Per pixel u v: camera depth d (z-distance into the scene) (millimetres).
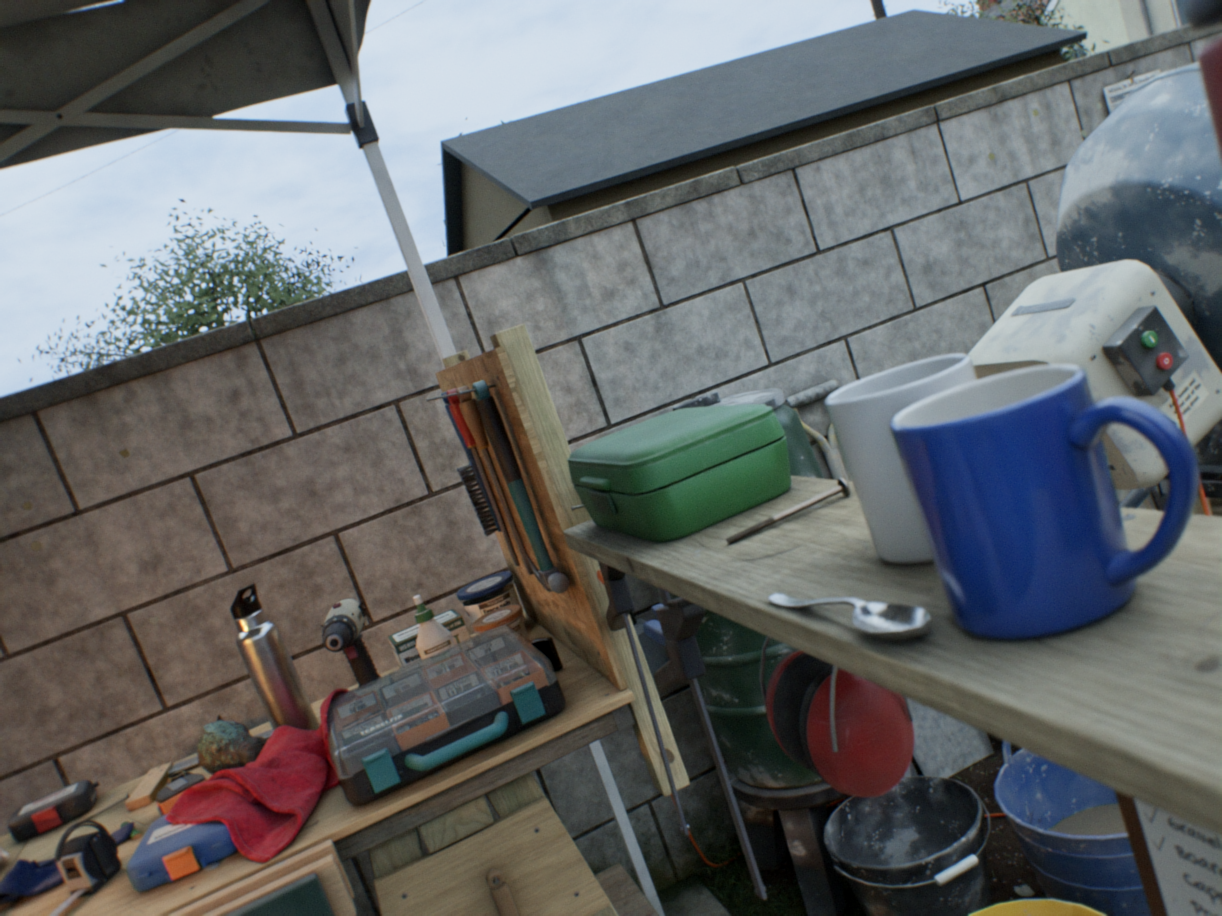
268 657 1725
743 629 2071
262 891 1218
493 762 1379
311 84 1970
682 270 2459
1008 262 2759
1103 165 1813
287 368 2181
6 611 2033
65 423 2051
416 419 2274
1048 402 382
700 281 2476
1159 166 1710
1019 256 2770
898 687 438
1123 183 1761
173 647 2133
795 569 605
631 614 2424
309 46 1966
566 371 2379
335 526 2227
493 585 1927
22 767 2057
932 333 2693
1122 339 1605
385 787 1358
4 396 2009
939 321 2698
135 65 1845
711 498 780
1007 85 2725
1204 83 289
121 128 1872
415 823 1365
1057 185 2800
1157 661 357
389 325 2245
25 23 1813
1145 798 311
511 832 1420
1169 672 347
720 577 642
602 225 2384
